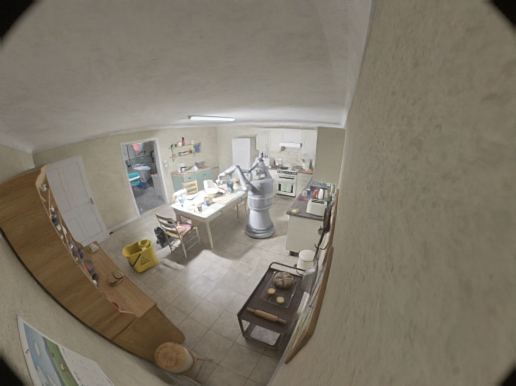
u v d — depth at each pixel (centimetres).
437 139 5.5
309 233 238.0
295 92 103.4
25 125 38.3
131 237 296.8
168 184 450.9
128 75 44.7
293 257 269.7
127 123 200.1
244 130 541.8
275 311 115.5
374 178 19.2
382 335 5.8
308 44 35.8
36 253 31.4
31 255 28.9
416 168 7.9
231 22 25.1
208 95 109.0
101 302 59.9
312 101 132.0
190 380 86.3
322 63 49.2
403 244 8.0
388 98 13.5
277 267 248.6
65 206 190.0
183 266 240.7
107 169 279.7
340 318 15.4
